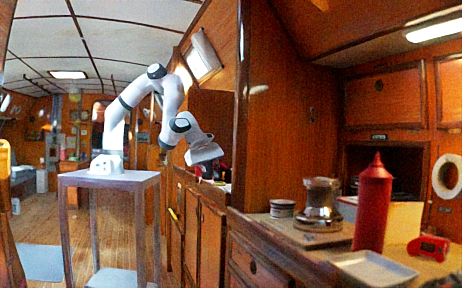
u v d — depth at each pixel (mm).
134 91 1736
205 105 1965
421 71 775
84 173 1659
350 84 1130
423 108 776
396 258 608
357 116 1093
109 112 1625
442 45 700
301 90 1164
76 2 1711
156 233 1964
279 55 1135
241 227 947
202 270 1440
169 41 2413
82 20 2040
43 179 5332
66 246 1521
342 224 818
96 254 1961
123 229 3711
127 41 2524
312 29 1005
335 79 1208
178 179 2228
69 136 5756
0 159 3130
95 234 1959
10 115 4844
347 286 496
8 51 2584
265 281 777
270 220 943
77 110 5214
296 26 1074
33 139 5393
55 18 1945
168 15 1883
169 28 2119
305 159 1175
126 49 2773
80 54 3004
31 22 1945
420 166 1079
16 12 1706
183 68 2540
